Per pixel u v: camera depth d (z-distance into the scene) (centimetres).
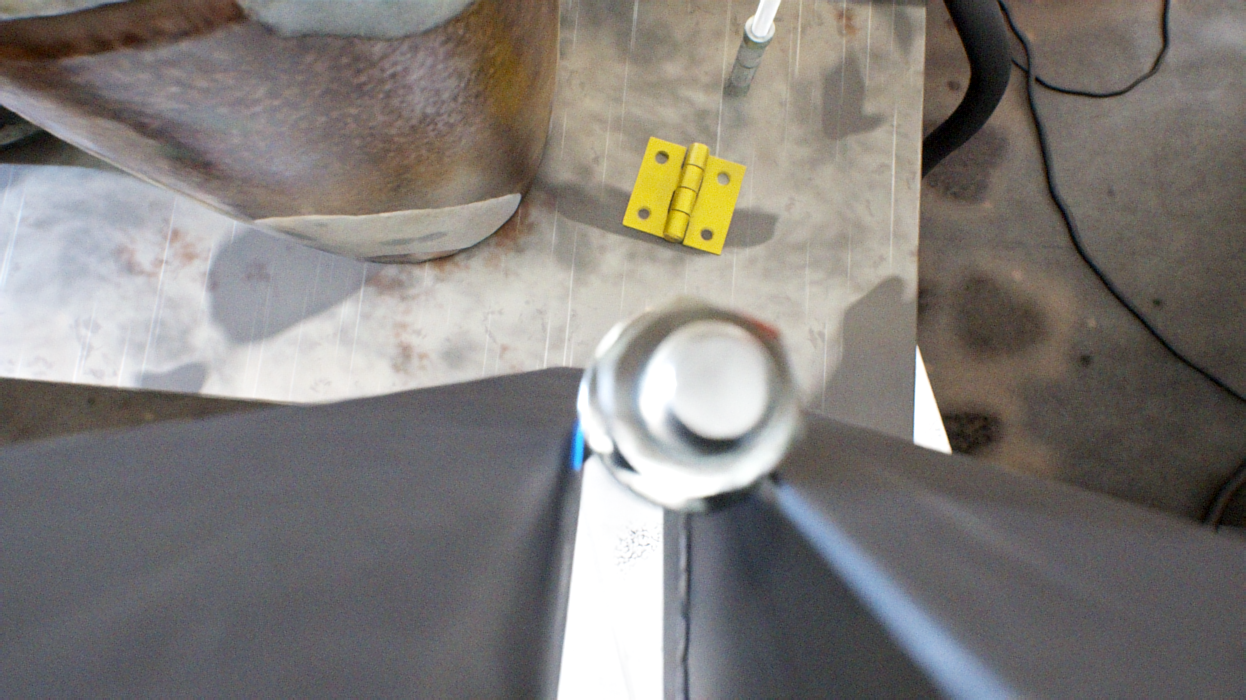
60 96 11.2
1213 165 121.6
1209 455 114.1
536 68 18.7
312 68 11.8
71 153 27.5
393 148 15.7
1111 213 119.8
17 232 27.0
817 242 27.9
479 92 16.1
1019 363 115.4
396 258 25.2
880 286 27.7
